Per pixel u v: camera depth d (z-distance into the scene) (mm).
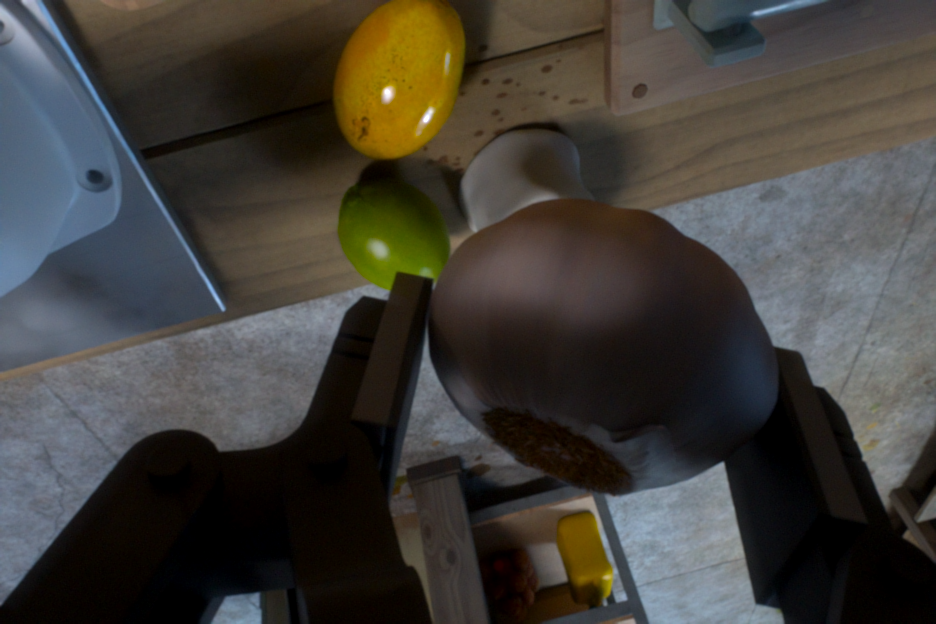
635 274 95
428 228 390
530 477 2316
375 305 122
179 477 84
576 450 111
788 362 120
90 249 401
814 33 383
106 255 406
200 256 431
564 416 101
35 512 1944
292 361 1717
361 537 82
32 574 73
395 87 319
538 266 99
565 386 98
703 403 97
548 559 2443
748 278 1822
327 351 1715
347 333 116
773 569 106
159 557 77
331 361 110
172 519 80
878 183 1669
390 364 106
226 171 398
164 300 437
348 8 348
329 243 447
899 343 2171
